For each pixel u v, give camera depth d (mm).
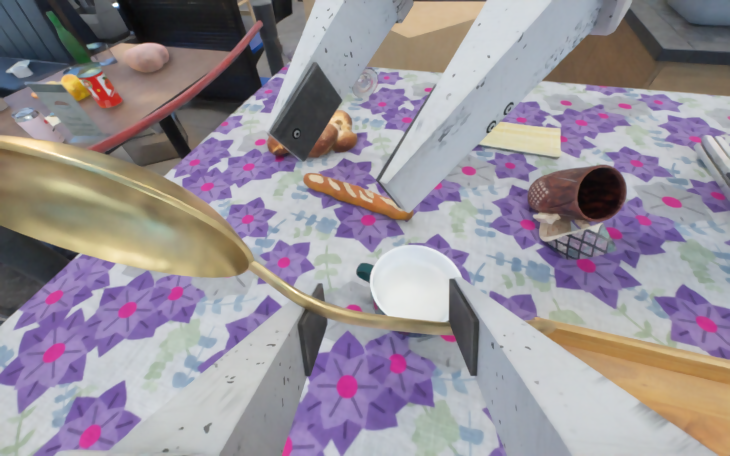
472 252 484
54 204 91
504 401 69
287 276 471
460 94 73
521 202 550
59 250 1075
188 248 106
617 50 1320
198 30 2101
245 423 57
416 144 75
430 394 356
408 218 519
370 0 113
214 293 458
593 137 667
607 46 1420
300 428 340
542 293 432
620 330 393
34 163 81
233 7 1860
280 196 591
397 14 127
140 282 477
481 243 494
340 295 446
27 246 540
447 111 73
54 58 2271
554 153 619
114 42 2525
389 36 1070
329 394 361
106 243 100
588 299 423
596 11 82
